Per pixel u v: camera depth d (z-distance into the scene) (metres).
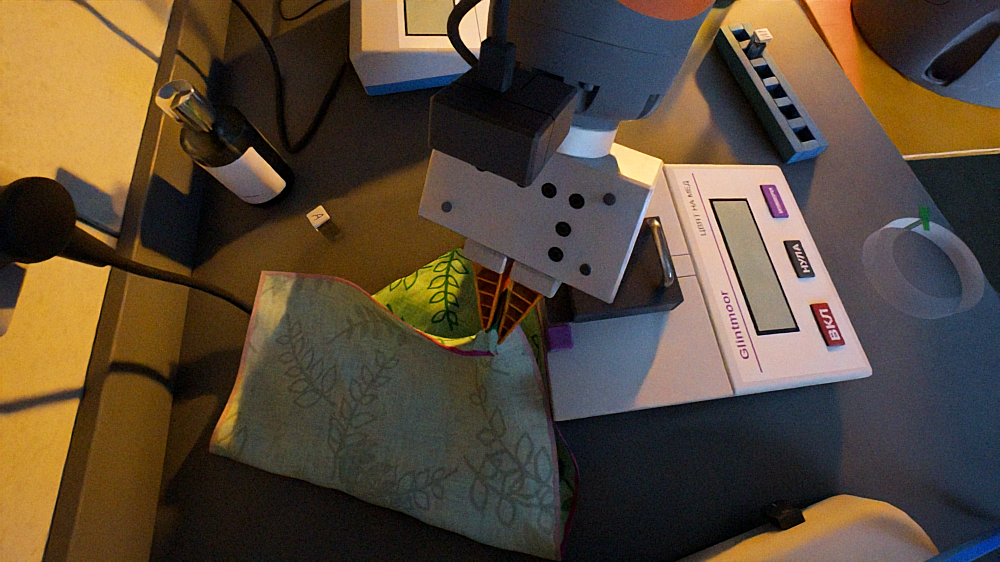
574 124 0.249
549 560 0.325
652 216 0.376
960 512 0.332
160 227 0.399
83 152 0.355
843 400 0.367
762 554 0.287
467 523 0.320
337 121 0.509
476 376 0.347
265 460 0.348
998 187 1.392
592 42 0.217
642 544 0.328
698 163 0.473
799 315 0.355
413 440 0.354
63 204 0.225
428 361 0.369
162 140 0.422
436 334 0.392
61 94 0.344
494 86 0.186
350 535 0.334
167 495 0.348
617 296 0.318
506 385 0.328
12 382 0.276
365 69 0.478
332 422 0.361
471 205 0.281
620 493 0.342
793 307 0.357
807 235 0.397
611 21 0.214
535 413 0.327
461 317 0.400
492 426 0.339
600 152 0.261
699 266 0.357
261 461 0.348
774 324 0.345
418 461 0.344
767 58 0.508
